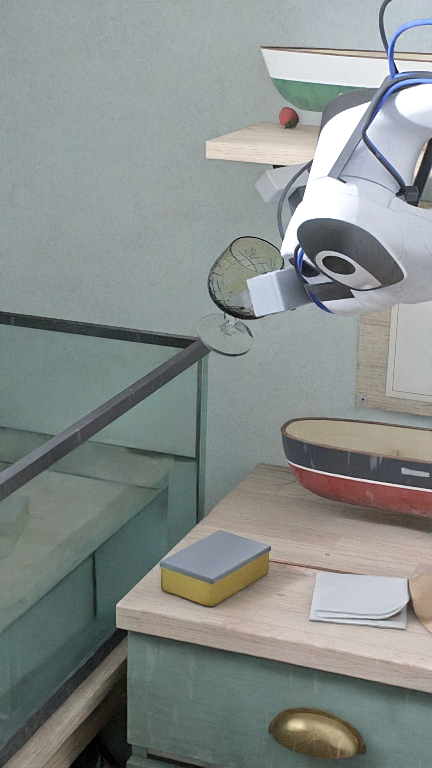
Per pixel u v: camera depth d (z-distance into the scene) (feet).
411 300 4.507
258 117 5.795
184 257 6.086
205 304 6.112
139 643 4.930
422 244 4.286
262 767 4.888
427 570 5.209
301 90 5.288
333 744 4.677
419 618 4.829
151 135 5.986
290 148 5.101
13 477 4.464
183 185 5.996
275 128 5.589
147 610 4.847
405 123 4.289
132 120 5.998
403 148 4.343
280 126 5.650
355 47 5.574
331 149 4.342
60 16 5.986
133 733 5.046
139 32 5.879
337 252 4.263
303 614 4.846
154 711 4.987
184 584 4.903
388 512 5.721
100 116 6.046
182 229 6.054
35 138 6.185
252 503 5.772
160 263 6.135
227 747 4.918
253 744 4.876
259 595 4.975
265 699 4.808
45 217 6.275
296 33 5.643
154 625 4.848
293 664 4.731
